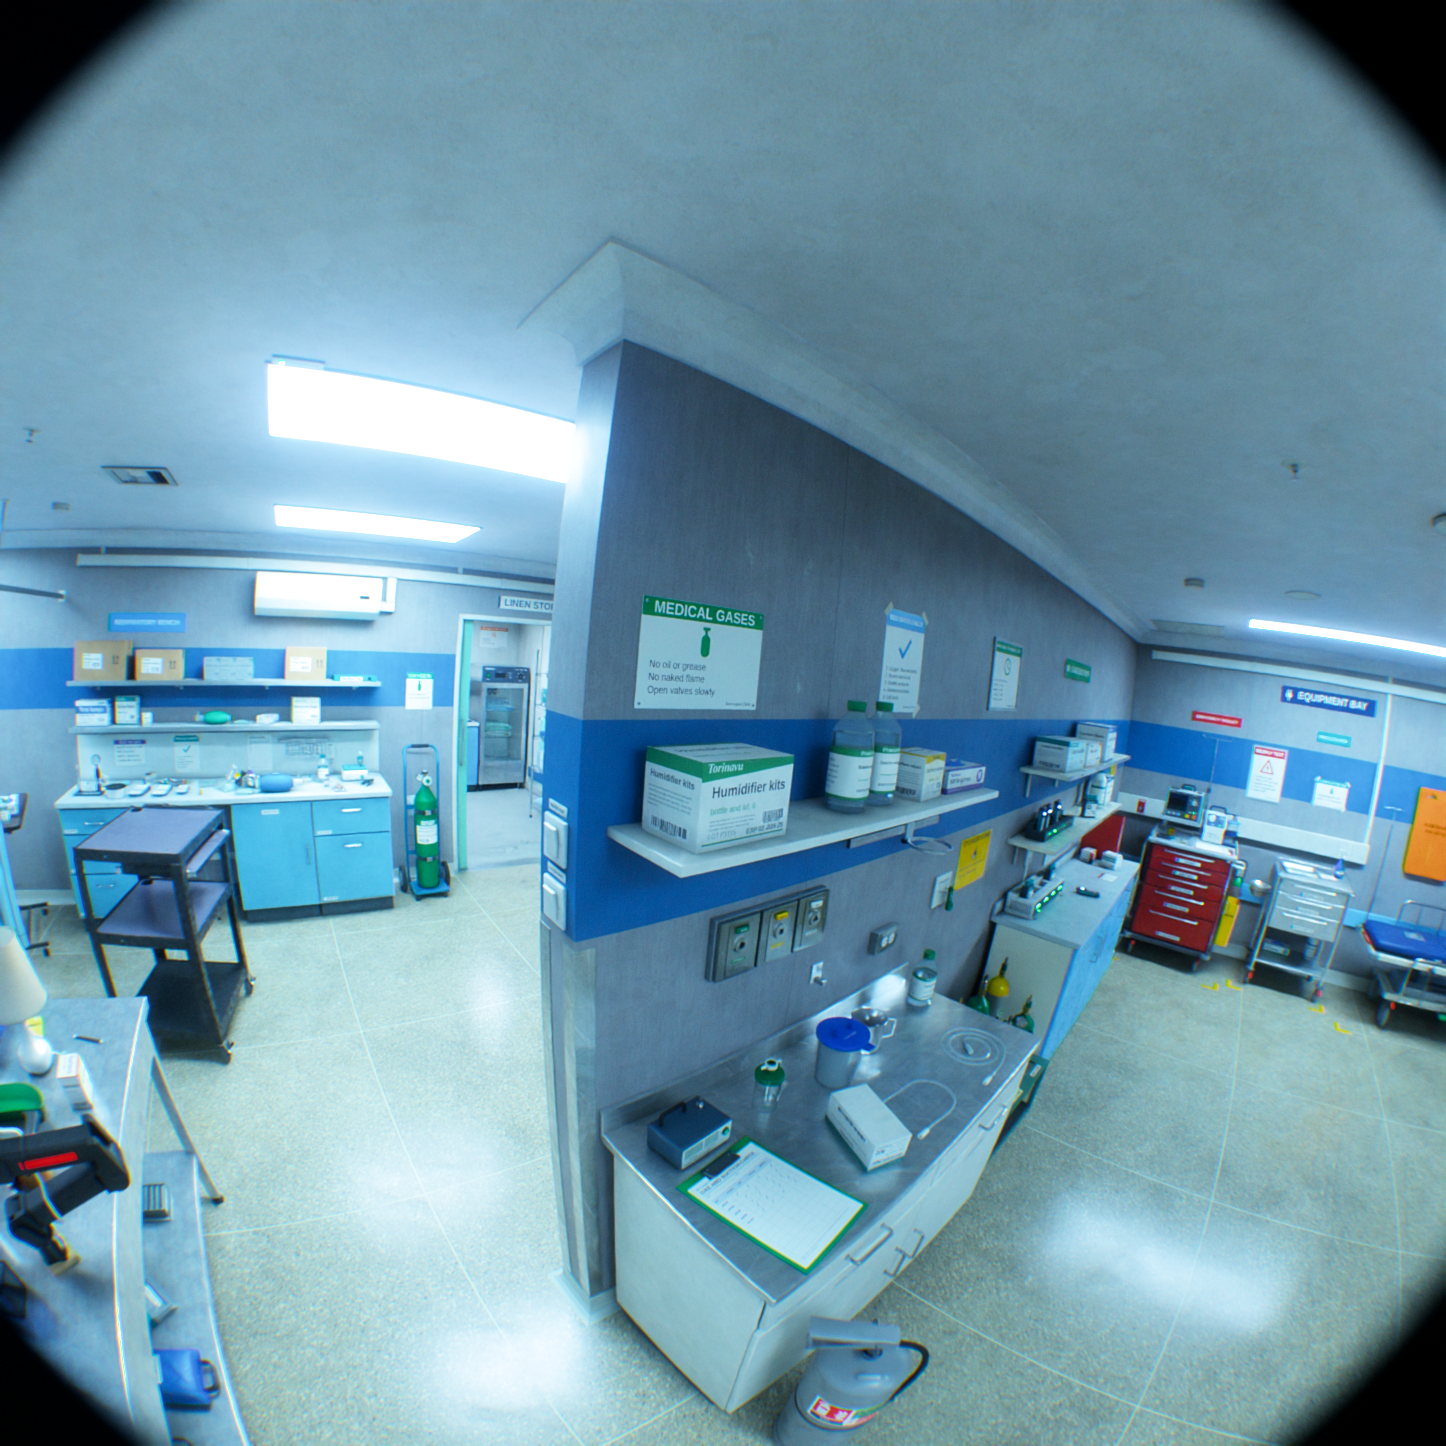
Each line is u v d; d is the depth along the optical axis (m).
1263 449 0.890
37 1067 0.573
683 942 1.192
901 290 0.788
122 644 2.430
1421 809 2.219
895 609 1.523
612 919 1.063
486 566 4.323
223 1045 1.759
